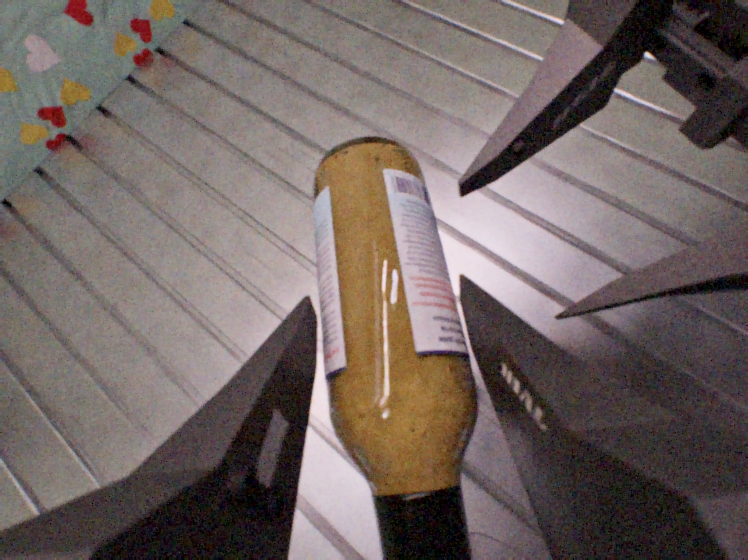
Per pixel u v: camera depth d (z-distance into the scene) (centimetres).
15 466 38.3
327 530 32.6
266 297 40.1
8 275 46.0
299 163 43.1
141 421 36.8
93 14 44.7
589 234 35.8
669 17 11.3
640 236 35.0
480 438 32.0
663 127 37.8
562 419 5.7
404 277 10.3
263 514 7.2
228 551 6.2
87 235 44.5
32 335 41.6
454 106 42.2
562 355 6.9
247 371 8.1
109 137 48.6
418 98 43.5
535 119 11.3
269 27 51.9
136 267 42.2
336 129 43.7
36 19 41.1
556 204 37.1
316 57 47.4
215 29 51.6
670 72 12.6
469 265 36.6
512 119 11.4
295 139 44.2
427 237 11.5
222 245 41.4
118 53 49.1
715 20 10.6
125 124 50.5
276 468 7.9
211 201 43.3
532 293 34.9
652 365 31.7
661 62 11.9
